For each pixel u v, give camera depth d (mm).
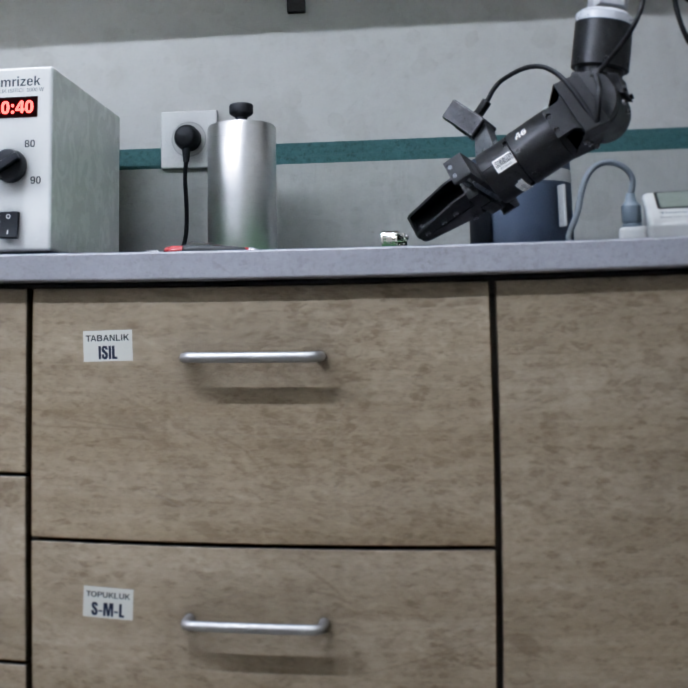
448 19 1595
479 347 1031
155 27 1677
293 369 1060
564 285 1026
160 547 1053
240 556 1037
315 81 1616
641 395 995
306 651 1010
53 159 1276
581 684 958
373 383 1043
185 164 1598
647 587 963
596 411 1000
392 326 1049
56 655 1052
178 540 1051
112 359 1094
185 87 1651
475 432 1018
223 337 1078
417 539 1010
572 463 996
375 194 1571
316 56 1622
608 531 979
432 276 1055
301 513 1034
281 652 1014
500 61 1570
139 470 1070
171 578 1046
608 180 1513
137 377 1086
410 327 1046
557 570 981
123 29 1686
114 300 1104
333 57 1617
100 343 1099
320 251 1055
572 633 968
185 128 1599
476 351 1031
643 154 1510
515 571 988
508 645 977
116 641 1044
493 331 1050
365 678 995
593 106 1053
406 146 1575
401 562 1009
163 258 1082
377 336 1050
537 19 1571
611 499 983
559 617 973
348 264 1048
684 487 972
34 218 1260
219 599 1034
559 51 1557
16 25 1720
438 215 1132
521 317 1028
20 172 1259
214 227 1433
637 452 986
